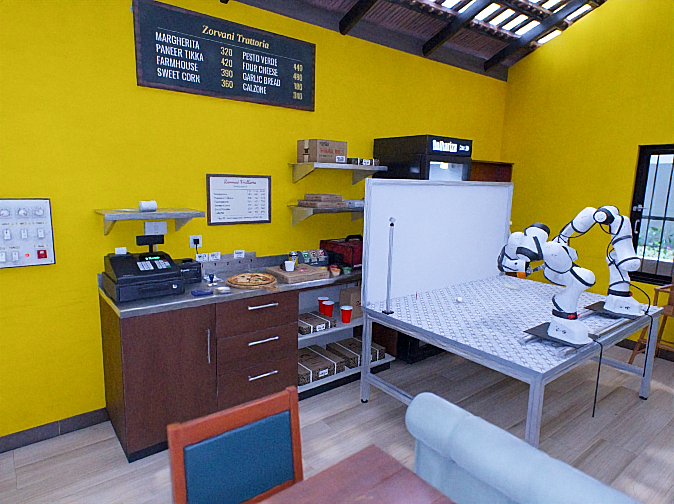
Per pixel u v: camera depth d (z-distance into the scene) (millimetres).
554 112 4578
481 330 2537
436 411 1307
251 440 1340
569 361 2170
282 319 2770
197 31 2733
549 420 2903
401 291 3208
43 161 2353
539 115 4705
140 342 2233
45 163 2360
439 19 3723
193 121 2817
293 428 1435
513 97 4921
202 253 2985
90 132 2468
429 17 3737
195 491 1235
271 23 3058
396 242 3095
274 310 2721
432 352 3803
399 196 3045
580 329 2271
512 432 2750
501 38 4291
